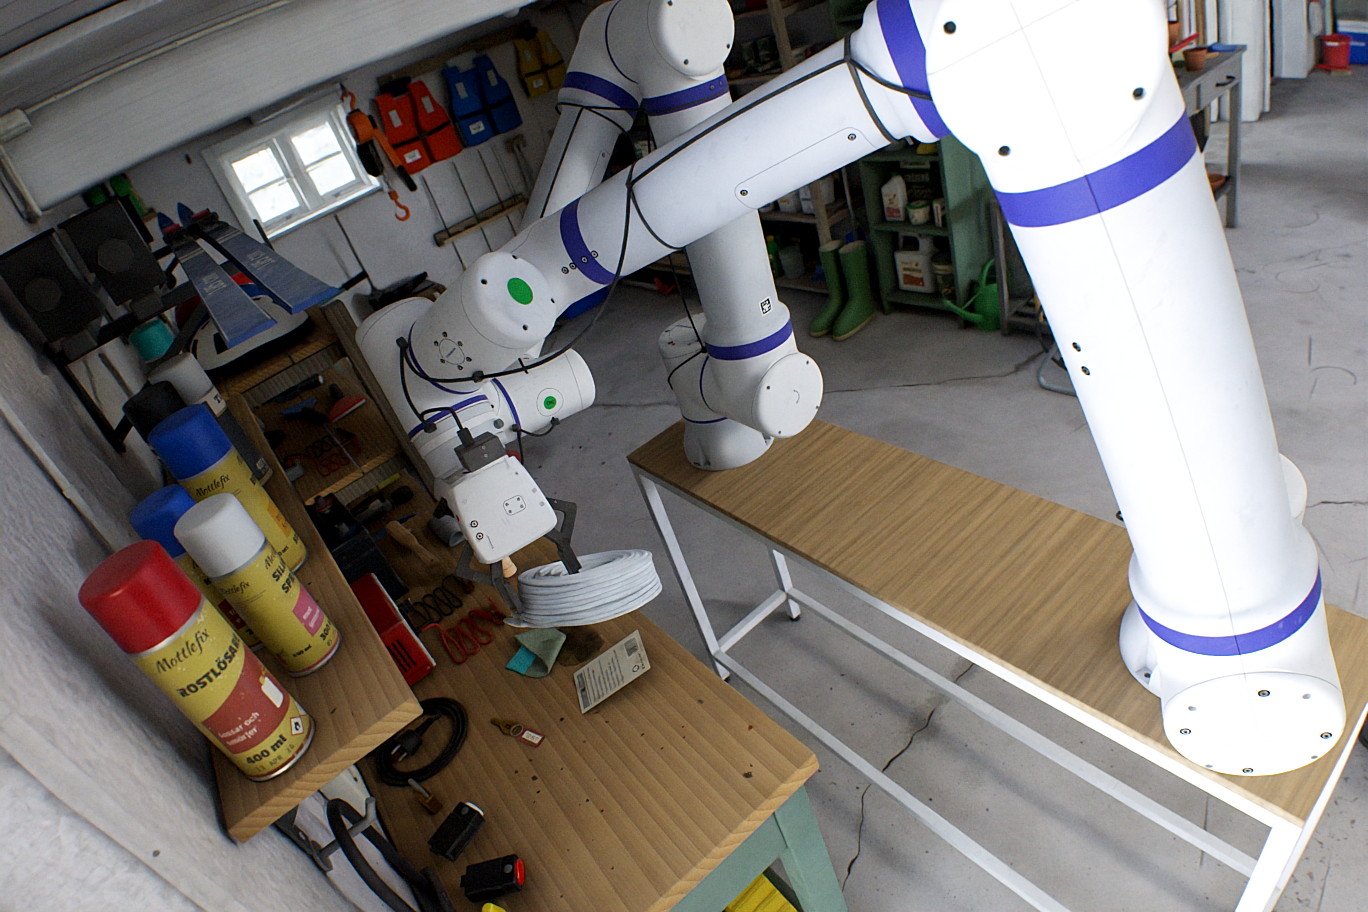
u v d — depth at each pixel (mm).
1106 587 1036
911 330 3468
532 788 1028
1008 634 1027
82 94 1245
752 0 3171
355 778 934
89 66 1126
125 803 425
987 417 2768
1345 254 2891
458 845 950
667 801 951
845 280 3570
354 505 2324
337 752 563
